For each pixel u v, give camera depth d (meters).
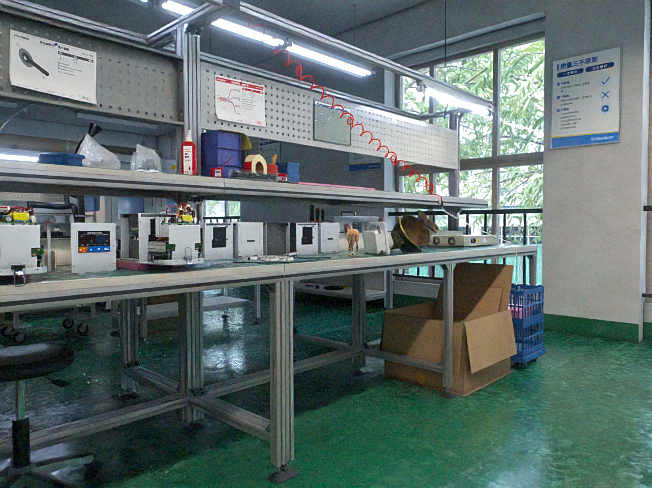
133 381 2.745
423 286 5.541
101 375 3.147
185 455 2.046
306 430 2.293
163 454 2.055
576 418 2.429
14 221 1.217
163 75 2.185
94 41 1.970
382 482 1.827
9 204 5.493
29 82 1.803
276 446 1.831
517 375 3.128
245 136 2.308
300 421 2.399
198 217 2.273
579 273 4.278
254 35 4.399
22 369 1.531
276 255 2.326
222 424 2.365
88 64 1.954
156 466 1.953
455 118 3.965
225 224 2.155
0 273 1.180
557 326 4.412
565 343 3.973
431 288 5.470
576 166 4.272
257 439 2.198
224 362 3.441
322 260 2.041
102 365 3.373
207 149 2.259
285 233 2.412
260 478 1.858
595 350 3.749
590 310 4.226
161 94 2.180
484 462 1.980
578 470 1.913
